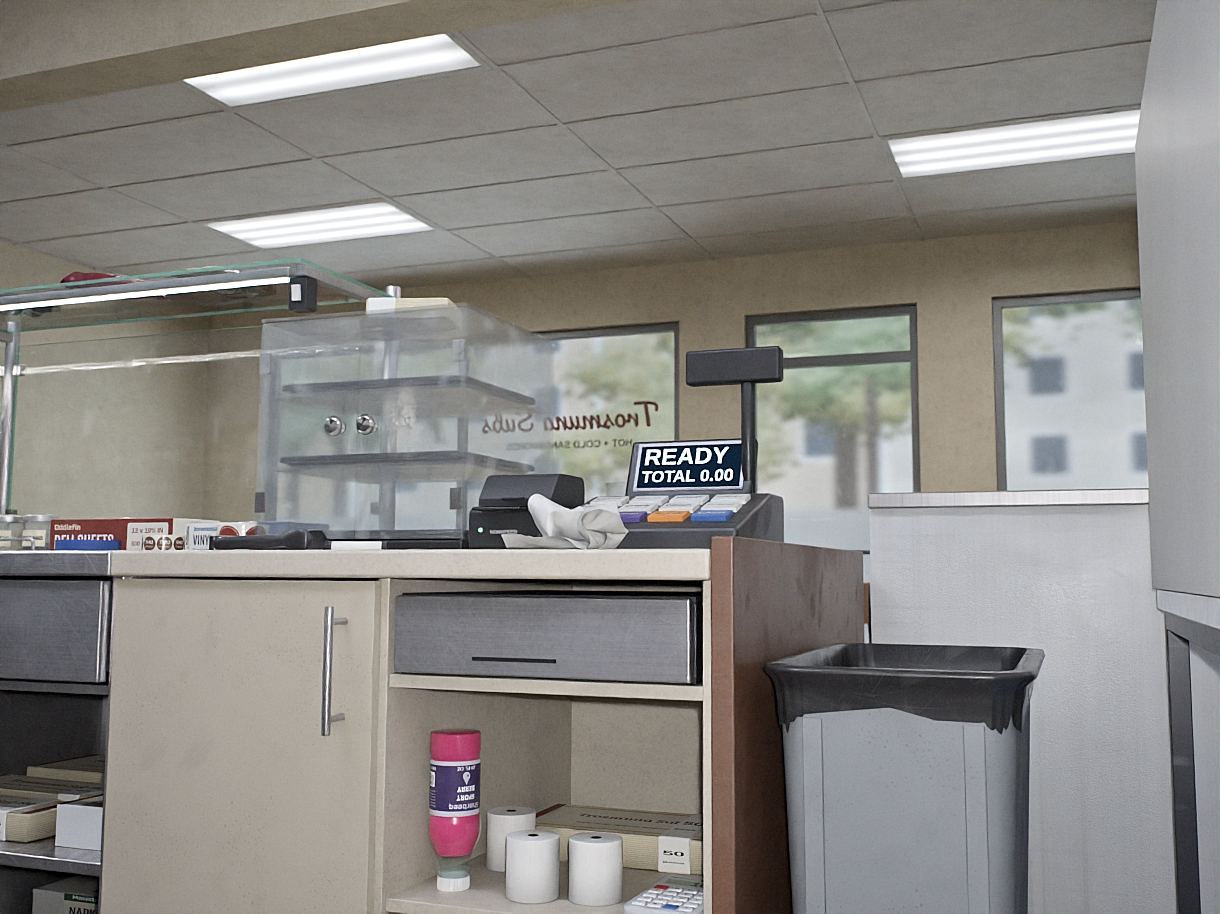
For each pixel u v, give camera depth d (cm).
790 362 702.1
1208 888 209.5
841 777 141.0
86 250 707.4
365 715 160.3
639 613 149.3
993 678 134.0
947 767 136.8
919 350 671.1
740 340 709.2
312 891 160.6
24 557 183.0
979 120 498.6
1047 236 652.4
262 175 572.3
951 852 136.1
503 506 195.2
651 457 194.5
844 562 212.2
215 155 545.2
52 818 194.5
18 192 599.8
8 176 575.6
